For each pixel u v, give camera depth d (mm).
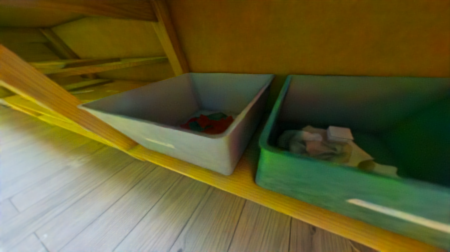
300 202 325
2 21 639
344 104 474
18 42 786
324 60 445
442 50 336
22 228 416
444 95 352
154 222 406
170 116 613
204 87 669
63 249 364
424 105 387
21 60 265
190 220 405
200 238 365
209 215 413
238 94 622
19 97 760
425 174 329
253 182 380
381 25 339
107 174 579
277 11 389
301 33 410
